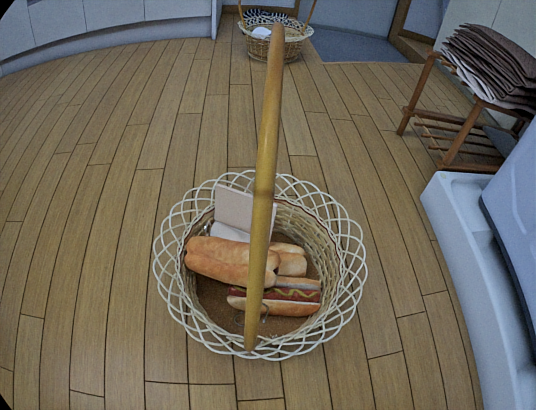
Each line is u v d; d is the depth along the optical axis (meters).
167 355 0.418
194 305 0.405
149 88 0.890
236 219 0.473
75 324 0.414
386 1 1.589
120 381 0.372
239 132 0.774
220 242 0.428
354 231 0.615
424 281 0.553
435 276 0.562
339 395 0.405
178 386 0.388
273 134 0.141
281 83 0.152
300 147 0.761
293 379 0.419
